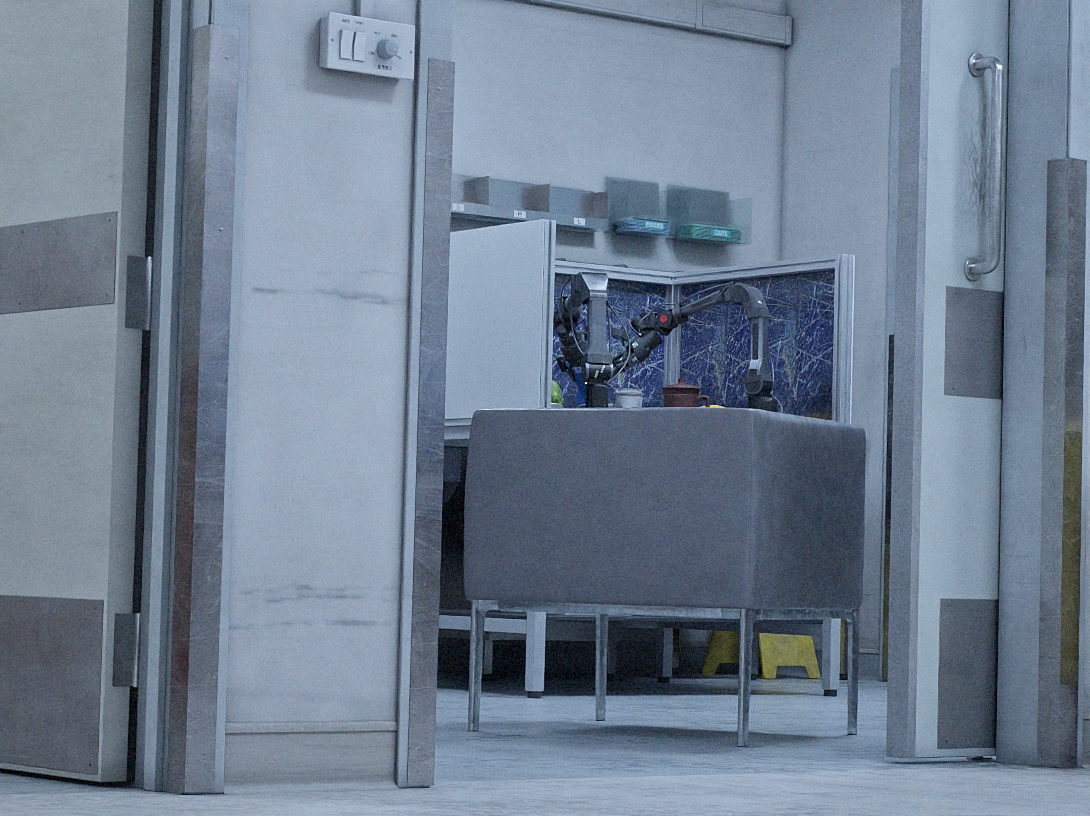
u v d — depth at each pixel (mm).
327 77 4618
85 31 4671
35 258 4747
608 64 9990
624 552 6111
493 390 8118
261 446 4524
